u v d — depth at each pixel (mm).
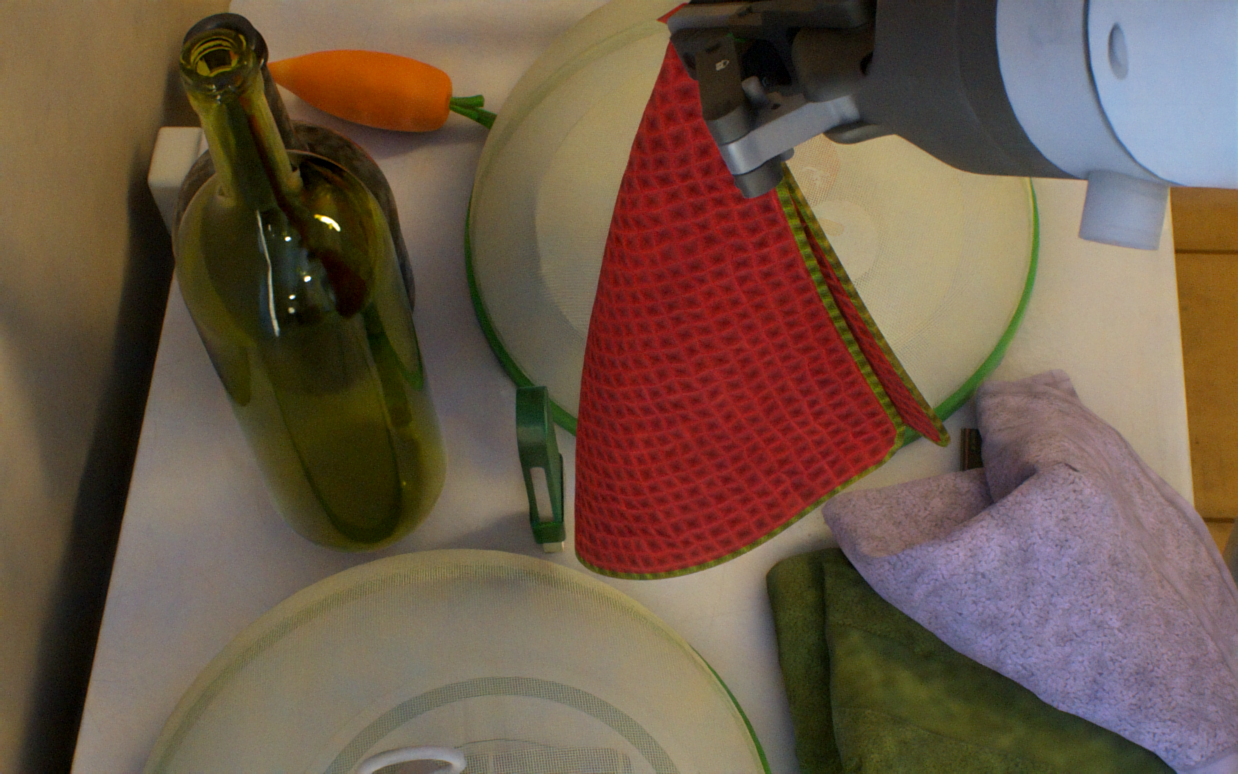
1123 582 958
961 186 1151
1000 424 1033
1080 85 466
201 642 1046
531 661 919
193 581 1064
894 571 963
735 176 553
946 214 1037
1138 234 483
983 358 1078
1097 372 1086
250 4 1256
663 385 776
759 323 752
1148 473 1043
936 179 1040
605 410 807
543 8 1237
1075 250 1124
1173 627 962
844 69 533
